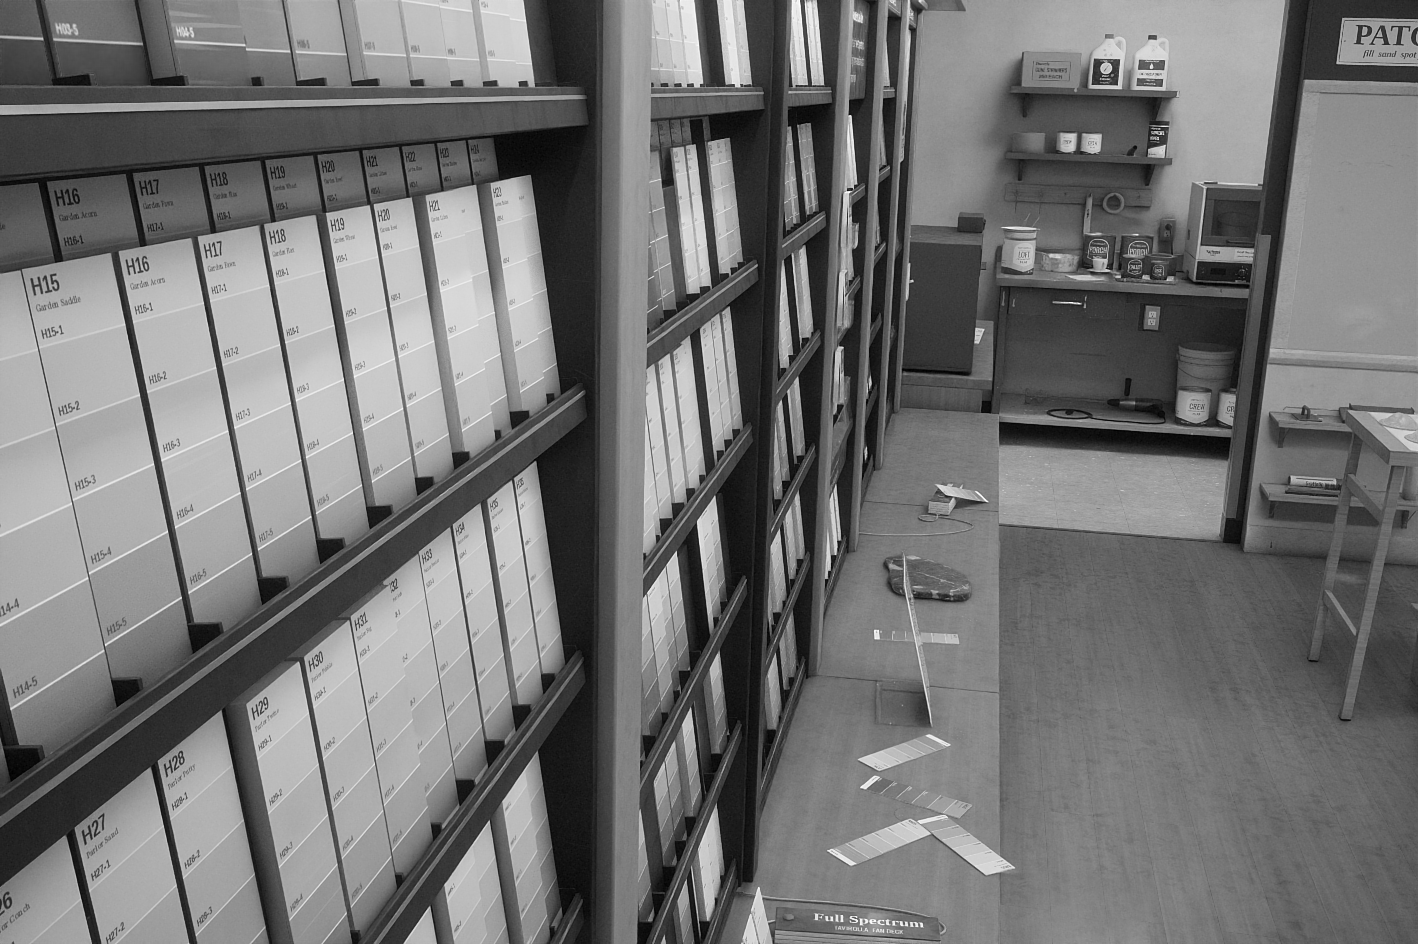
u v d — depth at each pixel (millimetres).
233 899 628
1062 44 7891
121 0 491
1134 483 7155
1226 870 3612
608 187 1004
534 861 1055
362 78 665
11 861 430
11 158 407
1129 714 4500
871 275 3278
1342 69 5622
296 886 663
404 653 810
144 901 566
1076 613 5355
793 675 2582
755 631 1901
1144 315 7479
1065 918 3382
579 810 1113
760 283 1770
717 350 1707
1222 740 4338
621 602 1093
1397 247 5744
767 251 1774
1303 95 5659
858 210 3203
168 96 486
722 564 1805
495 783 892
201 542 569
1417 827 3853
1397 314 5806
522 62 902
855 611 3032
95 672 495
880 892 1981
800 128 2331
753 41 1701
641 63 1030
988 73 7997
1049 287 7516
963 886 2002
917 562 3297
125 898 554
